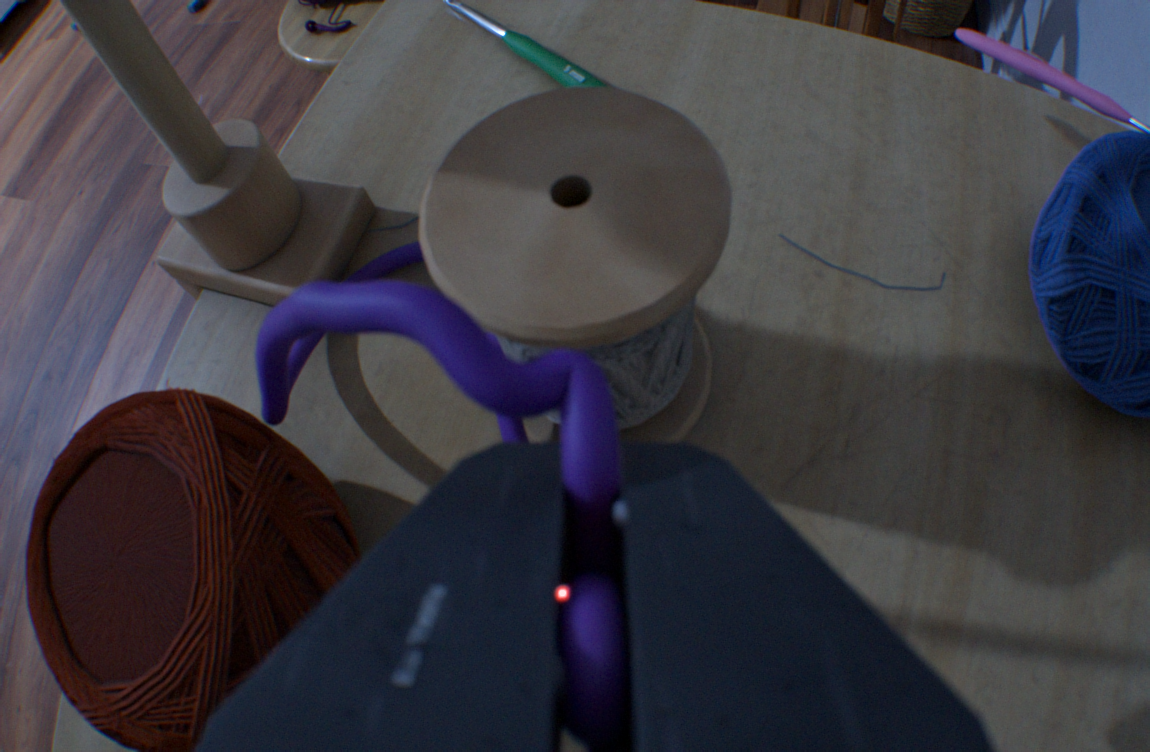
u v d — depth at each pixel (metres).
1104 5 0.666
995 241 0.263
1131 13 0.586
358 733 0.058
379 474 0.245
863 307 0.256
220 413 0.183
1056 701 0.191
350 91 0.325
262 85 1.412
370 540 0.236
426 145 0.304
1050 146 0.282
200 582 0.154
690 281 0.149
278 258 0.265
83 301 1.225
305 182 0.280
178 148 0.212
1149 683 0.185
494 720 0.060
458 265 0.154
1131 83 0.603
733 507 0.093
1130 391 0.200
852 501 0.228
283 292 0.259
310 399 0.259
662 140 0.164
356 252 0.284
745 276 0.265
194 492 0.164
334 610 0.073
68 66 1.648
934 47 1.299
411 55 0.331
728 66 0.309
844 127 0.291
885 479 0.230
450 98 0.315
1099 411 0.230
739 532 0.088
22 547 1.011
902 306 0.255
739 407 0.245
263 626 0.156
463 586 0.078
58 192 1.385
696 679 0.066
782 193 0.278
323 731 0.057
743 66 0.309
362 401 0.257
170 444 0.170
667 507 0.093
